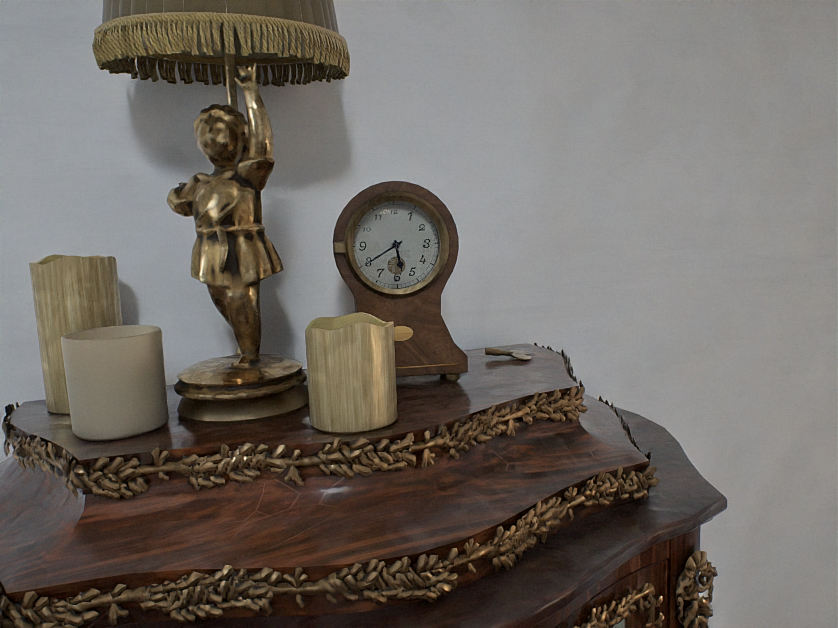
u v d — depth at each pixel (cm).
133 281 75.0
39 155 70.1
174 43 52.9
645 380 104.1
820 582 125.7
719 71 102.3
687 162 102.1
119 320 66.1
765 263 110.6
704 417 109.7
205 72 73.9
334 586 47.0
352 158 82.6
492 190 90.3
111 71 63.6
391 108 83.7
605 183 96.9
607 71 94.8
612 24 94.2
